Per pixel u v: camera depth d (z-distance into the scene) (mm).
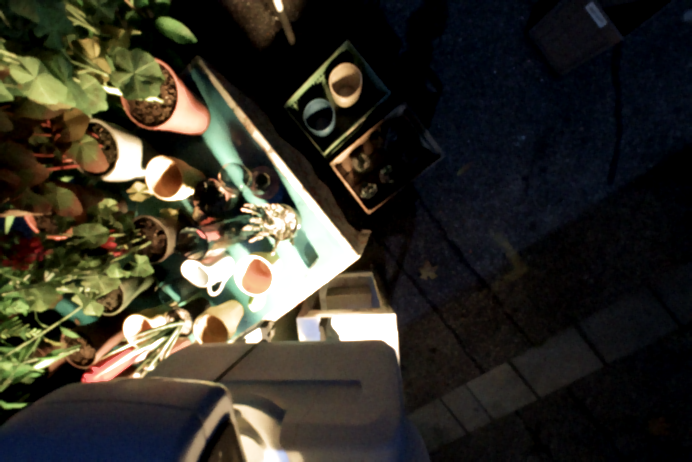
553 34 934
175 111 406
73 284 384
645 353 1150
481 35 1049
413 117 822
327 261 534
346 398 117
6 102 308
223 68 1231
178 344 582
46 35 251
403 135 945
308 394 122
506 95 1070
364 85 941
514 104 1071
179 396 55
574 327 1186
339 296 1065
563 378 1226
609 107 1022
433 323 1277
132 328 539
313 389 125
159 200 571
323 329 198
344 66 831
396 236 1235
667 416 1179
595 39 838
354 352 147
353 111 961
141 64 276
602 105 1025
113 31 314
